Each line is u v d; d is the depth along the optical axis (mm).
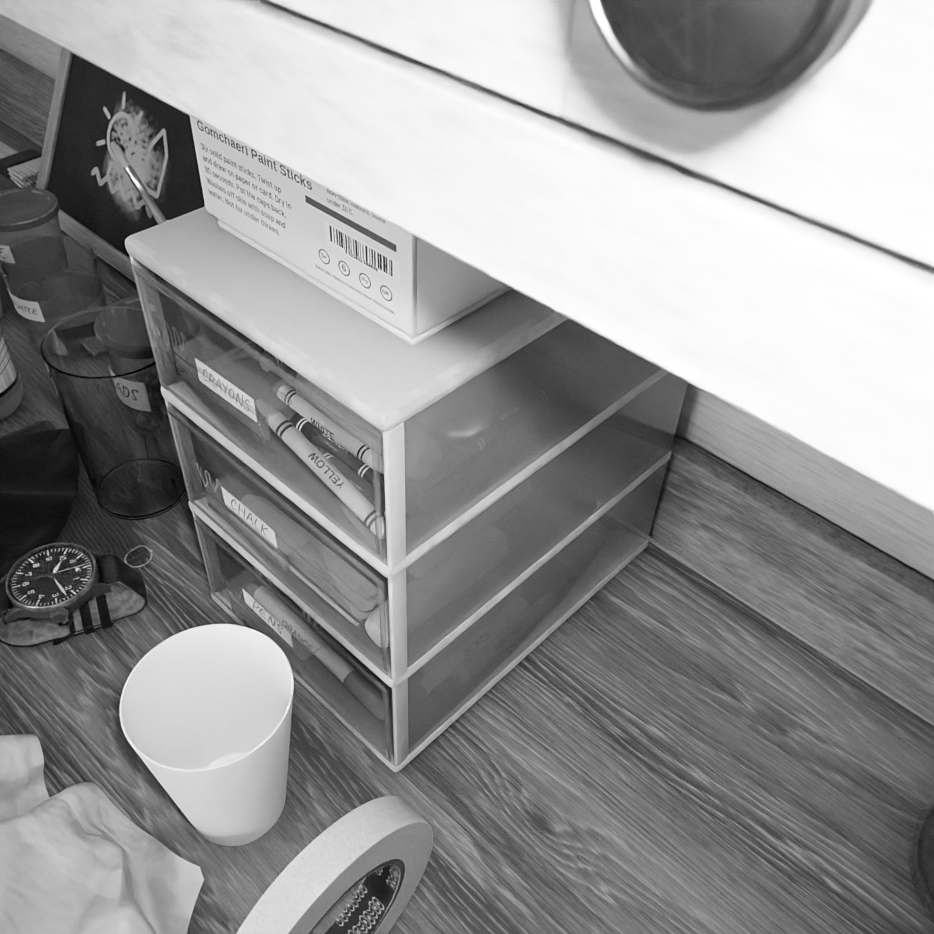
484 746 570
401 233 353
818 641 630
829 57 103
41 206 898
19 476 713
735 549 643
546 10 153
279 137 225
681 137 147
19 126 1171
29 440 742
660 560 686
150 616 632
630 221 163
